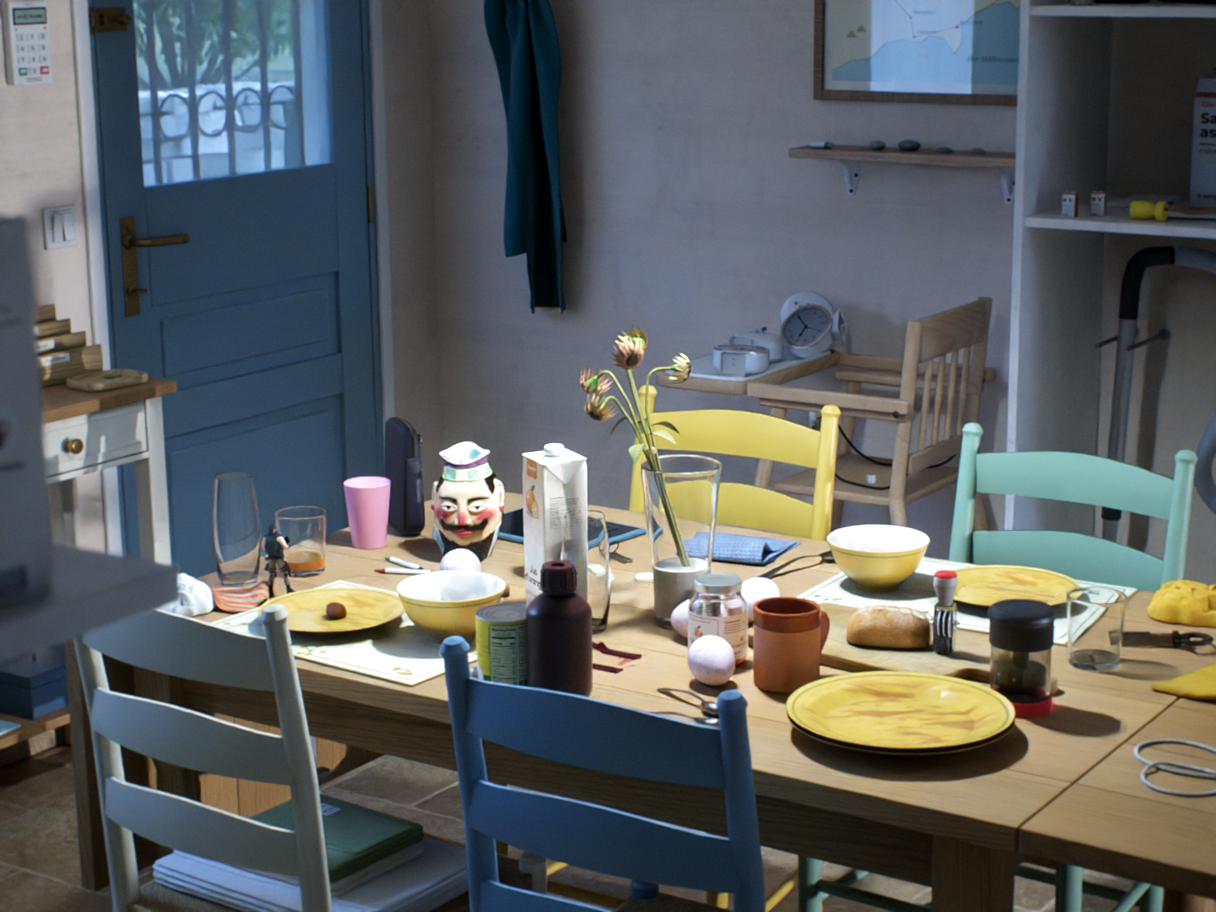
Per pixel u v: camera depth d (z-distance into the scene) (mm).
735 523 3774
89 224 4655
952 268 4863
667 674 2808
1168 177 4552
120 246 4752
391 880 2881
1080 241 4531
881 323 4987
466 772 2471
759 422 3721
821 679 2684
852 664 2801
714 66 5098
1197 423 4619
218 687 3058
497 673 2711
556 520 3008
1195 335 4585
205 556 5093
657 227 5271
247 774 2641
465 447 3350
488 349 5626
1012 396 4357
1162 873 2229
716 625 2810
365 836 2911
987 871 2399
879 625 2833
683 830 2318
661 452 5390
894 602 3086
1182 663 2828
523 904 2461
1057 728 2600
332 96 5263
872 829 2506
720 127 5121
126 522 4863
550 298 5483
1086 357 4634
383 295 5488
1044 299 4410
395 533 3498
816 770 2477
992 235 4794
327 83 5262
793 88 4995
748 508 3753
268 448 5228
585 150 5343
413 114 5521
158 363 4907
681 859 2321
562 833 2386
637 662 2856
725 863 2306
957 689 2658
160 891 2936
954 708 2629
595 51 5272
